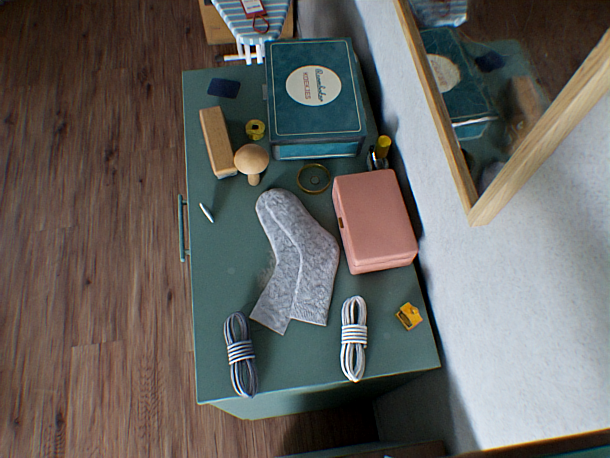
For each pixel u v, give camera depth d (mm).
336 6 1337
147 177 1878
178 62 2155
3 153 1920
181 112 2026
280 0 1100
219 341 804
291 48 1004
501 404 618
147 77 2112
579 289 432
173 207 1819
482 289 633
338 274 861
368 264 822
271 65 981
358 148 946
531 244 502
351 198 852
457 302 725
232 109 1028
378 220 833
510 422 598
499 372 612
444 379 825
